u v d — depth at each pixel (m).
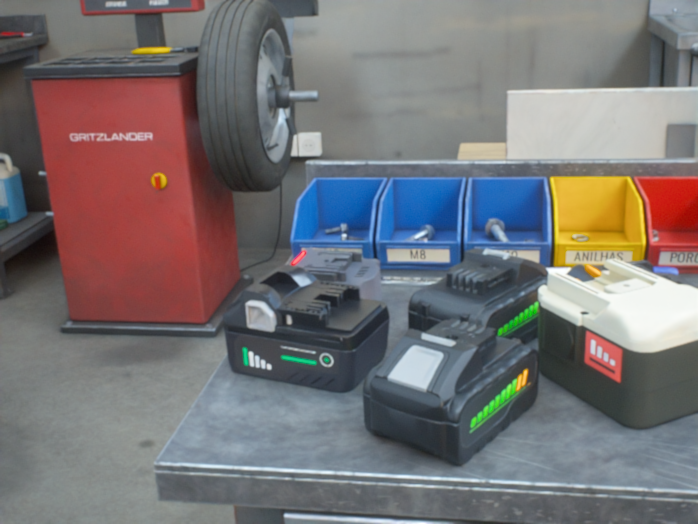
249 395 0.676
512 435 0.605
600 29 3.241
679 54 2.683
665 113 1.343
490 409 0.587
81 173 2.832
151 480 2.155
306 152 3.528
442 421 0.558
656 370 0.588
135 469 2.204
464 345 0.583
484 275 0.713
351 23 3.375
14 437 2.376
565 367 0.655
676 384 0.601
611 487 0.545
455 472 0.567
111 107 2.741
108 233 2.889
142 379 2.664
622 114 1.353
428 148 3.490
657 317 0.587
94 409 2.502
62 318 3.137
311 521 0.625
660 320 0.585
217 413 0.652
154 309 2.957
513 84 3.356
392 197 1.007
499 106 3.392
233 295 3.189
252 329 0.688
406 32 3.354
